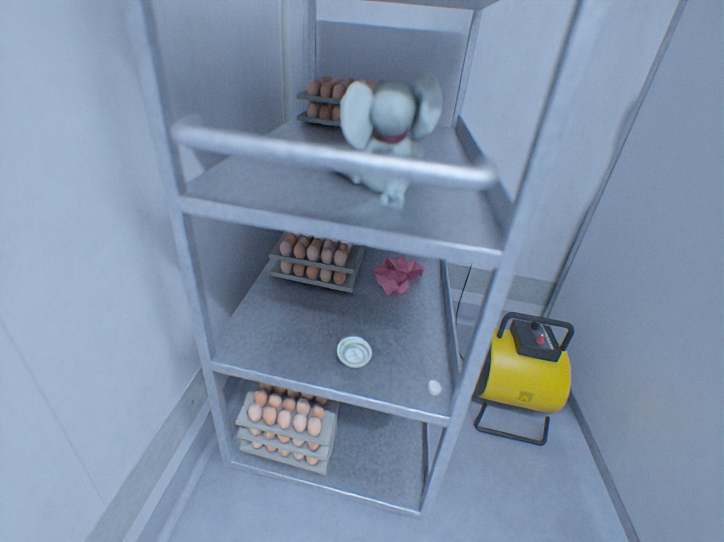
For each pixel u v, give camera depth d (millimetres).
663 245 1057
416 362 871
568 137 1426
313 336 915
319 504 1136
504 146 1490
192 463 1160
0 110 483
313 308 1009
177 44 823
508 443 1371
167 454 998
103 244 686
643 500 1006
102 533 780
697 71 1016
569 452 1361
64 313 622
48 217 570
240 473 1194
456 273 1820
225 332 900
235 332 903
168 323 931
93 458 733
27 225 539
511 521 1143
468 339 1844
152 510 971
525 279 1758
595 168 1460
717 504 799
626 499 1070
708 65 980
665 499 935
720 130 916
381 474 1027
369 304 1046
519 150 1486
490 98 1415
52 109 554
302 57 1482
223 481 1169
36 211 550
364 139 628
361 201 667
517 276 1759
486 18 1294
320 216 596
